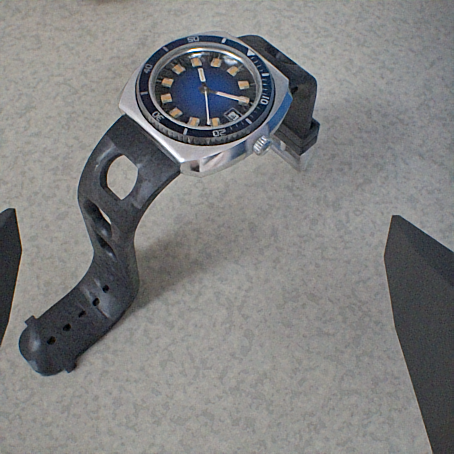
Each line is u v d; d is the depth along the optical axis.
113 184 0.237
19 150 0.242
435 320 0.105
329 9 0.284
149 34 0.272
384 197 0.240
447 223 0.236
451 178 0.245
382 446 0.198
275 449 0.196
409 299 0.115
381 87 0.264
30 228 0.227
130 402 0.201
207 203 0.235
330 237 0.231
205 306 0.217
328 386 0.206
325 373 0.208
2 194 0.233
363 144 0.250
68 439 0.195
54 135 0.246
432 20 0.285
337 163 0.246
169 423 0.199
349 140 0.251
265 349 0.211
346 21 0.281
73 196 0.234
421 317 0.110
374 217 0.236
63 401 0.200
